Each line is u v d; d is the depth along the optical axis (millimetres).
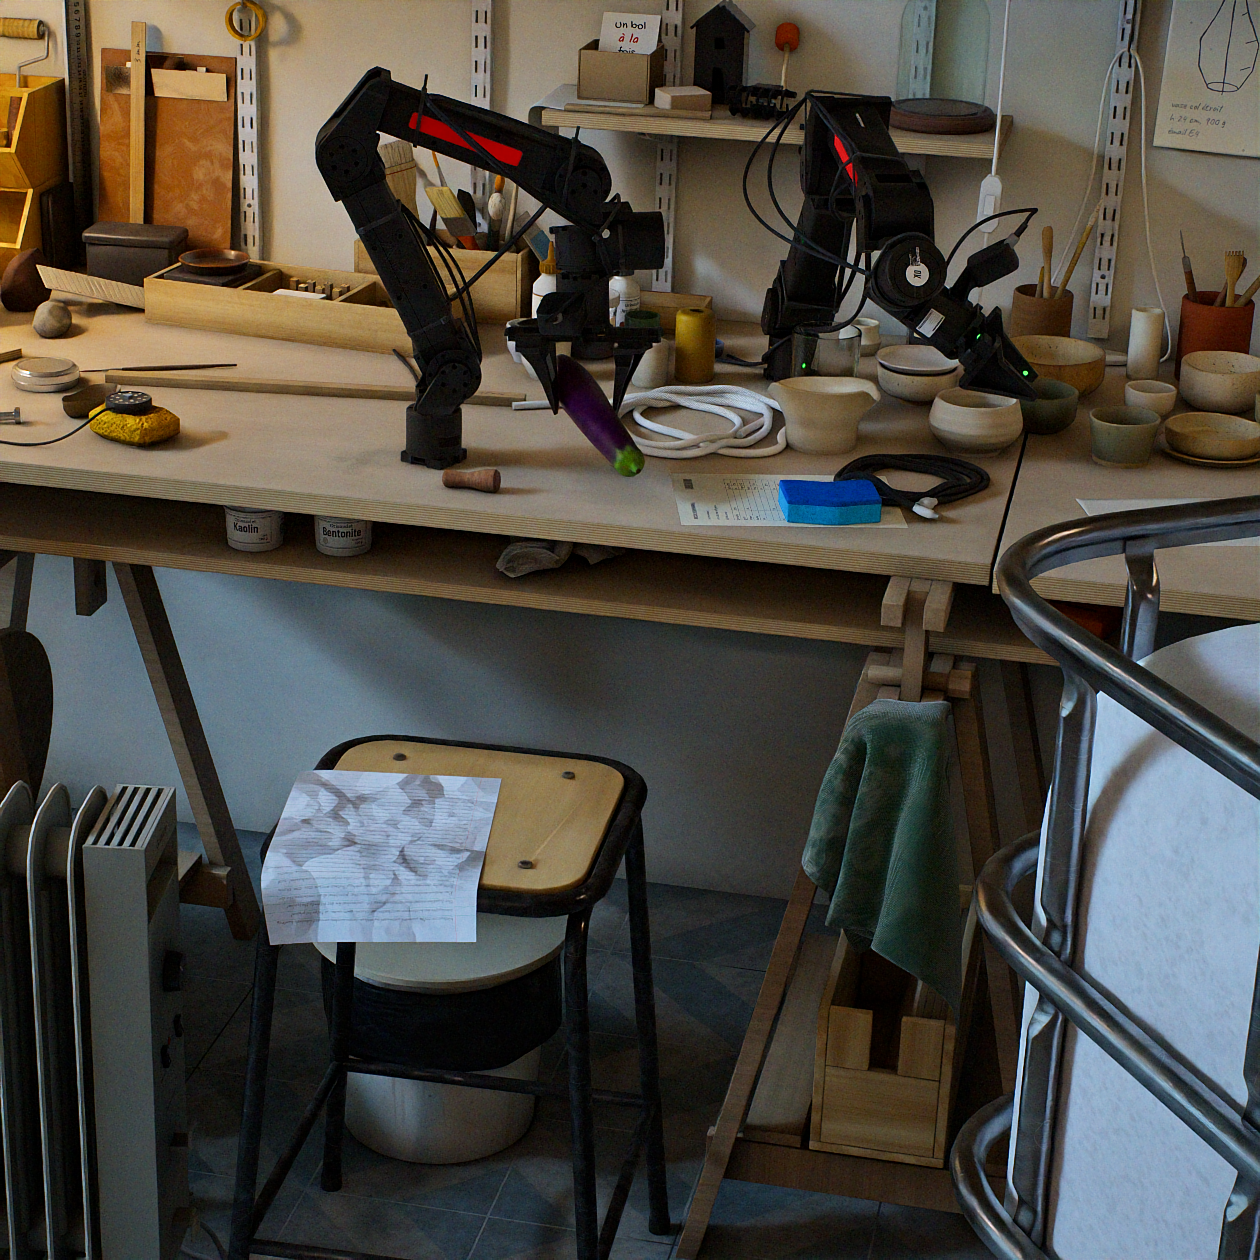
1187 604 2651
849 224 2946
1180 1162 1619
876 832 2702
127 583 3423
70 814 2691
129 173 3614
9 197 3683
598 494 2858
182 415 3068
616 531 2774
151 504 3152
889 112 2935
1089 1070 1705
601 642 3745
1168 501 2898
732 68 3331
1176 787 1615
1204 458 3018
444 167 3546
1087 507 2869
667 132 3251
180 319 3408
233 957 3618
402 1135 3153
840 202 3004
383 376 3239
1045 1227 1783
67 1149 2747
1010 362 2806
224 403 3116
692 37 3414
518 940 3123
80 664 3936
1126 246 3392
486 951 3096
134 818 2684
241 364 3266
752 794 3779
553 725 3807
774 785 3767
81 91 3595
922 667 2722
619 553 3013
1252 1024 1490
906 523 2803
